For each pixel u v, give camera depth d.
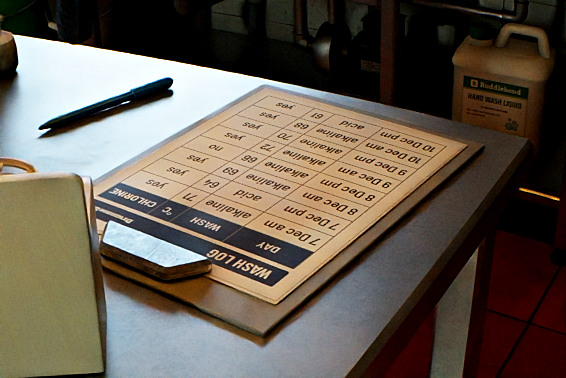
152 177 0.784
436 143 0.792
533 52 2.105
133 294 0.667
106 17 2.795
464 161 0.767
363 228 0.696
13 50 0.994
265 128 0.838
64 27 0.499
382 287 0.646
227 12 3.049
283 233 0.700
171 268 0.661
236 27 3.059
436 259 0.666
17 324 0.581
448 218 0.707
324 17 2.850
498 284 2.109
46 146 0.861
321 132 0.823
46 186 0.530
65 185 0.529
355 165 0.772
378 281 0.652
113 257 0.690
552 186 2.115
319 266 0.663
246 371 0.591
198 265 0.664
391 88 2.195
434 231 0.695
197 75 0.959
